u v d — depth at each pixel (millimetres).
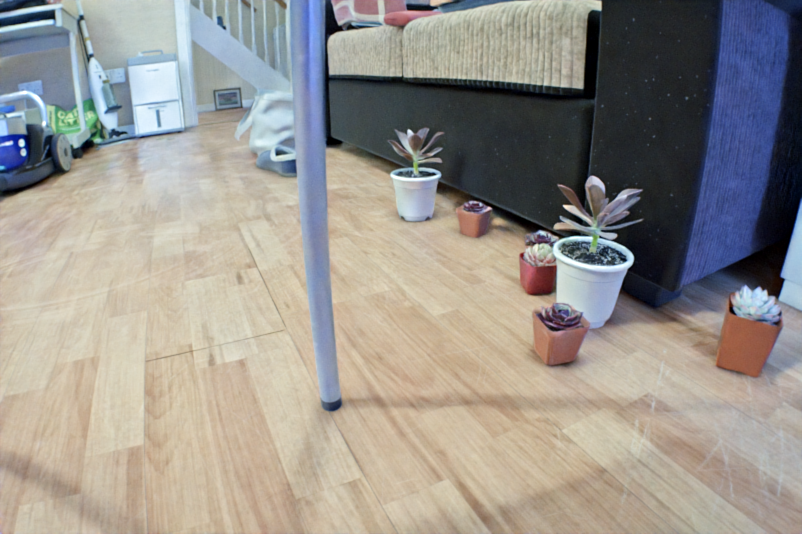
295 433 429
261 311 650
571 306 553
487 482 374
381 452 409
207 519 328
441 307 662
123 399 457
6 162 1459
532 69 742
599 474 373
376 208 1097
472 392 488
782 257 813
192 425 430
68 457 369
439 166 1115
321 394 455
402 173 1011
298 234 940
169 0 2518
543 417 447
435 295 696
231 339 581
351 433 432
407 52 1110
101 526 306
